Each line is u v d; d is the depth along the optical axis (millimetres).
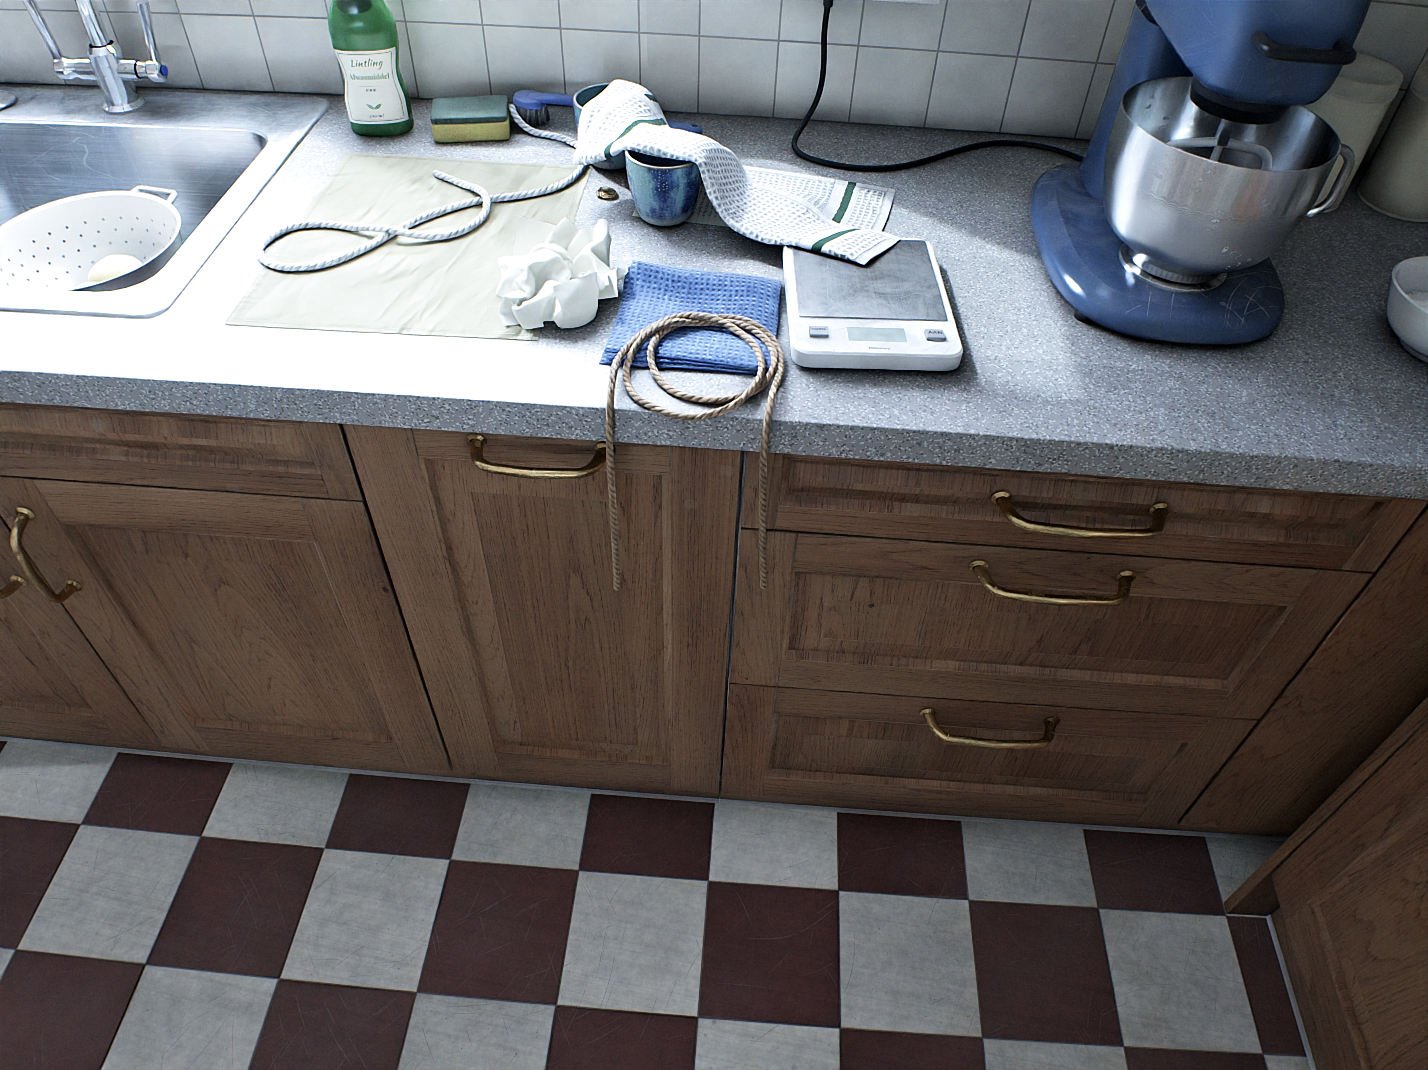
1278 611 1087
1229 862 1562
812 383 913
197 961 1404
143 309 955
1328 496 951
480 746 1403
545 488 1019
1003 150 1258
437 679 1285
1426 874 1073
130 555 1143
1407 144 1129
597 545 1075
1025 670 1194
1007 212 1146
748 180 1116
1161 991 1420
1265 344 983
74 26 1258
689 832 1572
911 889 1518
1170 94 979
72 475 1048
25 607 1234
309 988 1386
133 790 1584
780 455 960
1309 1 761
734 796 1593
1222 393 925
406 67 1277
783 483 989
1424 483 877
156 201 1218
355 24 1126
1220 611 1094
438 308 974
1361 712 1207
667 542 1064
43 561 1161
